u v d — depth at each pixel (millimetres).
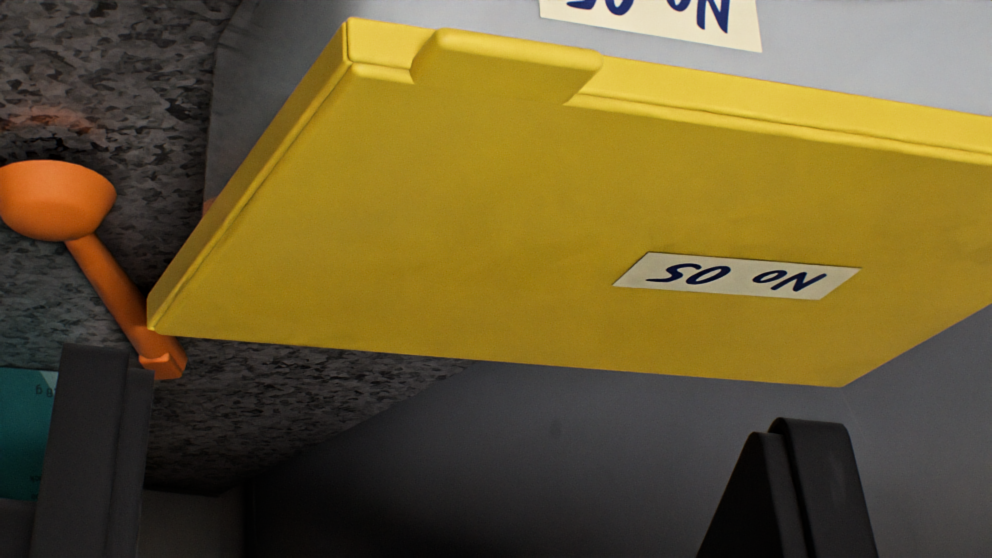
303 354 631
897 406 508
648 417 591
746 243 384
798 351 451
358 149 330
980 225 383
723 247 385
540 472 632
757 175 352
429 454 687
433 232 367
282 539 764
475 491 660
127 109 455
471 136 328
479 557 652
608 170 345
